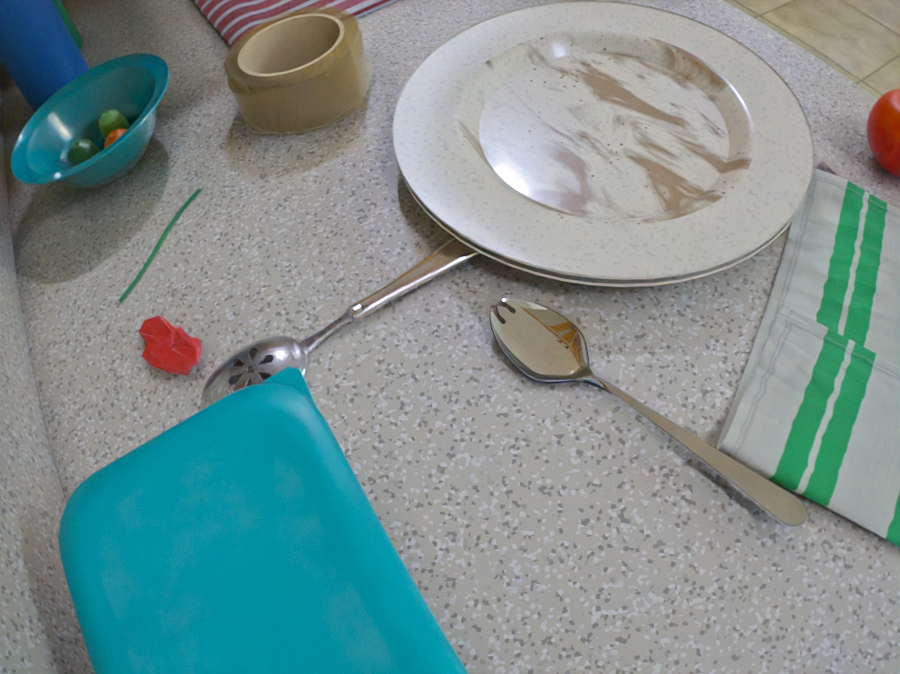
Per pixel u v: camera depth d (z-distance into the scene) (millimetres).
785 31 1912
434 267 358
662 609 256
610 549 274
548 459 300
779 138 358
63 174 389
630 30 432
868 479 266
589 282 322
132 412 340
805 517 253
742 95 384
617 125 395
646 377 315
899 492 260
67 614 242
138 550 223
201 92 497
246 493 232
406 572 210
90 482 238
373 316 354
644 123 394
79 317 384
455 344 339
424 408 322
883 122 337
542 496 291
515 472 299
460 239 346
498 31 443
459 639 261
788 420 290
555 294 348
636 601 260
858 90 414
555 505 288
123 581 217
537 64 437
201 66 521
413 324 348
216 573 216
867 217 349
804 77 426
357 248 381
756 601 251
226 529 225
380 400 327
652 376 315
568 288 349
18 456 285
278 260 384
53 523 283
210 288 380
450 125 394
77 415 344
